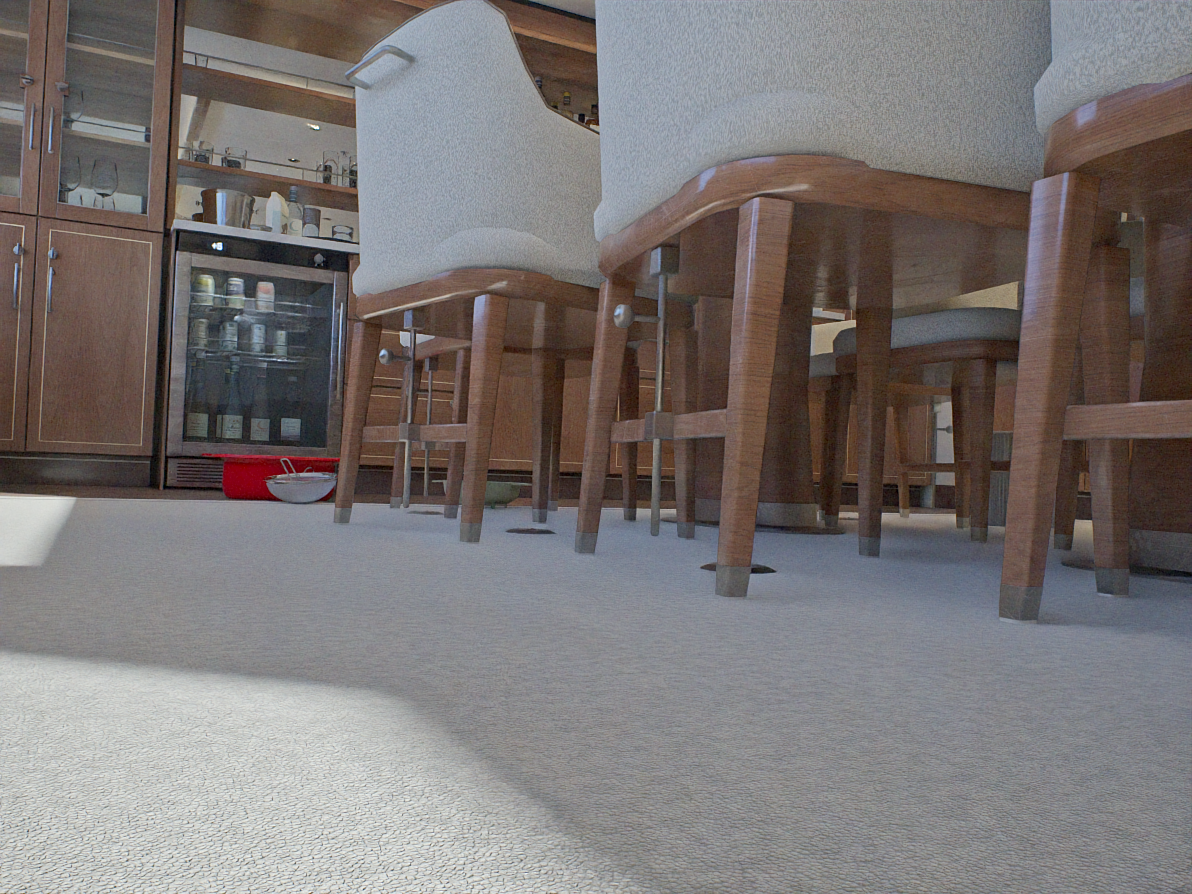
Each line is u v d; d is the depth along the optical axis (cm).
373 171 160.7
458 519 204.7
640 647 60.3
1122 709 48.0
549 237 144.5
